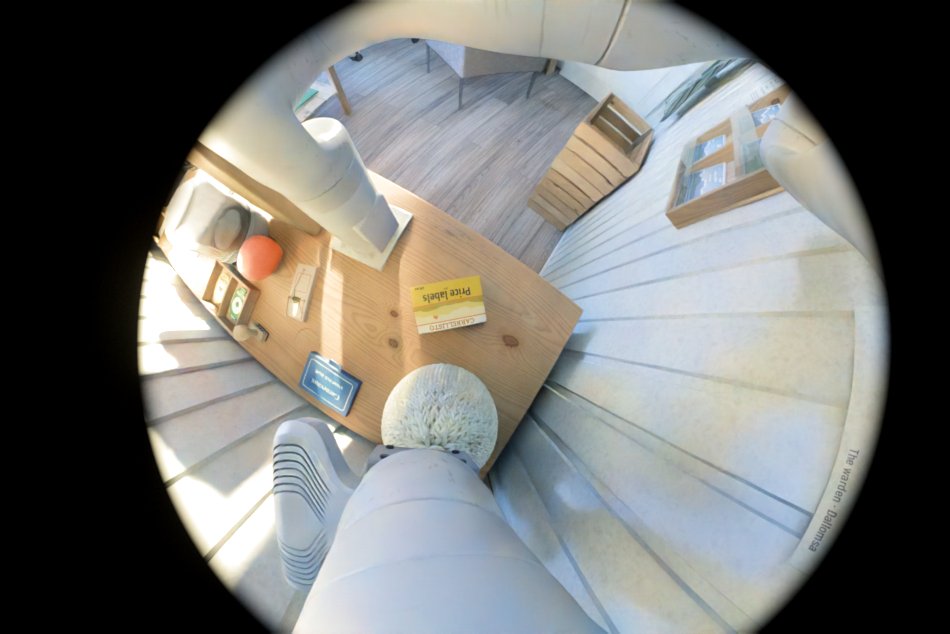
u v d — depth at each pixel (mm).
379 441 328
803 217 102
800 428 76
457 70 746
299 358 279
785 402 98
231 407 152
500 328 373
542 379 401
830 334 71
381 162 989
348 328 303
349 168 137
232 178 84
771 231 145
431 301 297
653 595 94
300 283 263
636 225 506
